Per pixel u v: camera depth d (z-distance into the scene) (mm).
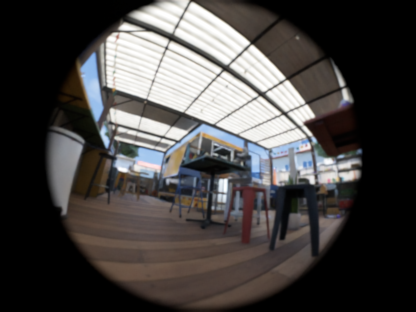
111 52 2028
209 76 2695
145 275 363
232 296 299
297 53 1802
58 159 609
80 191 1781
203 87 3027
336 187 3291
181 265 489
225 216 1812
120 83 2875
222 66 2203
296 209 1357
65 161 654
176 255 585
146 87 3068
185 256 588
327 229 1067
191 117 3926
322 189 2654
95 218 856
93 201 1518
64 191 642
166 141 6685
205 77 2758
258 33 1651
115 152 6395
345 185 3107
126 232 769
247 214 964
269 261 548
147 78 2777
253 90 2699
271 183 5716
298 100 2986
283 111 3318
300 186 748
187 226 1290
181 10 1408
